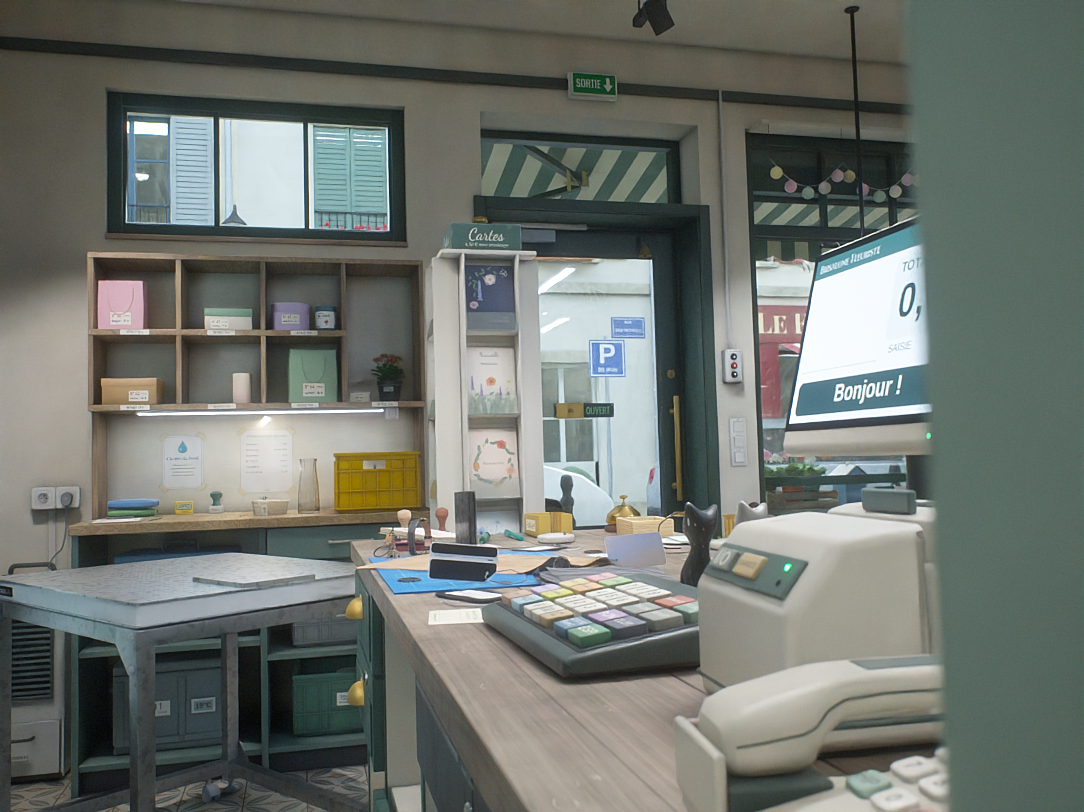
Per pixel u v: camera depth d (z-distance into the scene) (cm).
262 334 361.7
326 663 372.5
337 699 344.4
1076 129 7.6
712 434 435.0
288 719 365.9
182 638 214.8
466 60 418.7
